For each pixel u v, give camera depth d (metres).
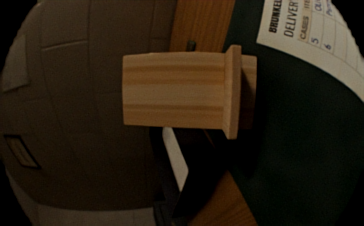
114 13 0.330
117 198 1.090
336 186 0.052
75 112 0.490
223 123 0.140
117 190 0.987
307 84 0.084
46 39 0.274
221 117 0.144
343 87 0.053
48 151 0.548
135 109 0.152
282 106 0.110
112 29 0.361
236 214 0.170
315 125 0.080
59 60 0.345
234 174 0.178
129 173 0.868
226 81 0.128
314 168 0.077
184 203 0.269
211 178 0.225
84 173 0.746
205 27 0.226
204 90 0.141
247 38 0.140
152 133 0.579
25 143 0.451
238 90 0.107
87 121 0.536
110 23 0.346
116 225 1.185
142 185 1.025
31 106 0.378
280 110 0.113
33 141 0.472
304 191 0.082
